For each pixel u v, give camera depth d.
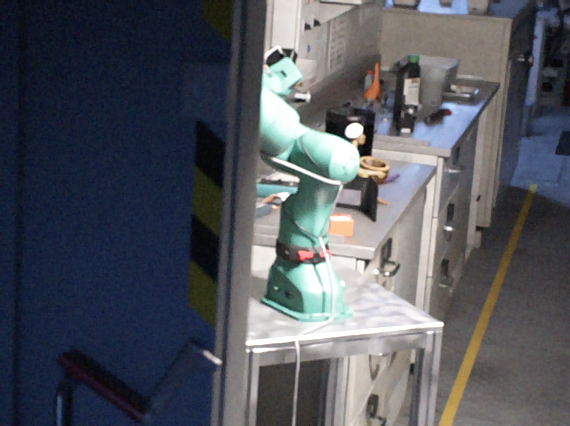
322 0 4.783
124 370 1.780
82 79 1.705
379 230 3.563
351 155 2.933
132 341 1.768
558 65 13.030
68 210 1.749
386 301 3.132
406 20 6.673
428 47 6.676
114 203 1.732
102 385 1.730
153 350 1.764
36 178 1.750
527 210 7.711
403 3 6.784
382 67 6.491
